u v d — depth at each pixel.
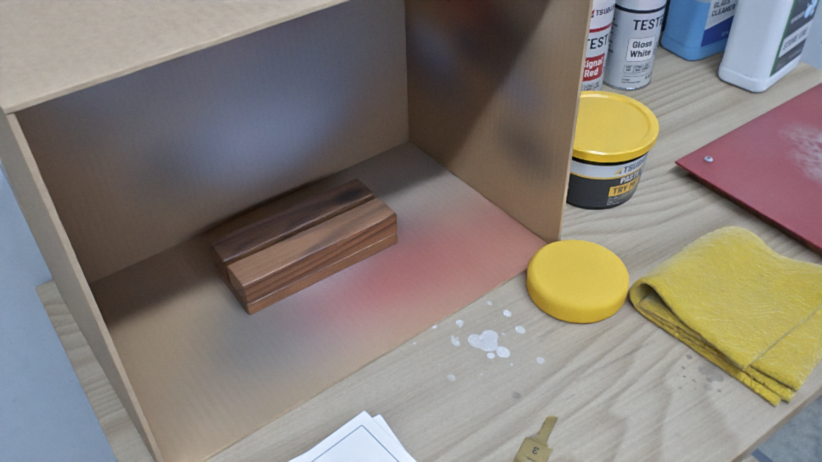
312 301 0.687
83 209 0.666
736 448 0.570
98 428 0.876
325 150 0.803
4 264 0.699
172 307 0.685
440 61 0.756
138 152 0.670
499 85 0.696
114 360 0.465
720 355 0.624
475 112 0.744
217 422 0.592
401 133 0.860
